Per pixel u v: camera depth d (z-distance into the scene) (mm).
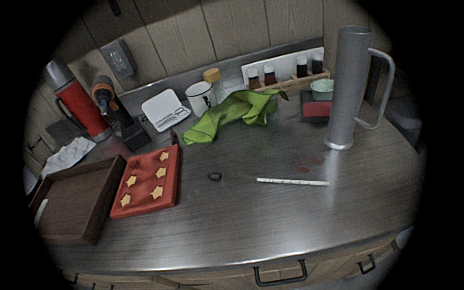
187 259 277
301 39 566
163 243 306
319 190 298
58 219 408
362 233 233
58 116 712
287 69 534
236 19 520
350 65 234
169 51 578
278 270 413
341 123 306
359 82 246
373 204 254
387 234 228
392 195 253
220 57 602
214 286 544
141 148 537
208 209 331
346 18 510
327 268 467
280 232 269
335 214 263
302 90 509
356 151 329
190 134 491
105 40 529
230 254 266
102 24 493
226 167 392
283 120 451
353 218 251
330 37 559
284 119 453
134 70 575
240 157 402
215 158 421
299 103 483
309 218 271
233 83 650
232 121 488
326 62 622
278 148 390
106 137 651
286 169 347
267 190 326
